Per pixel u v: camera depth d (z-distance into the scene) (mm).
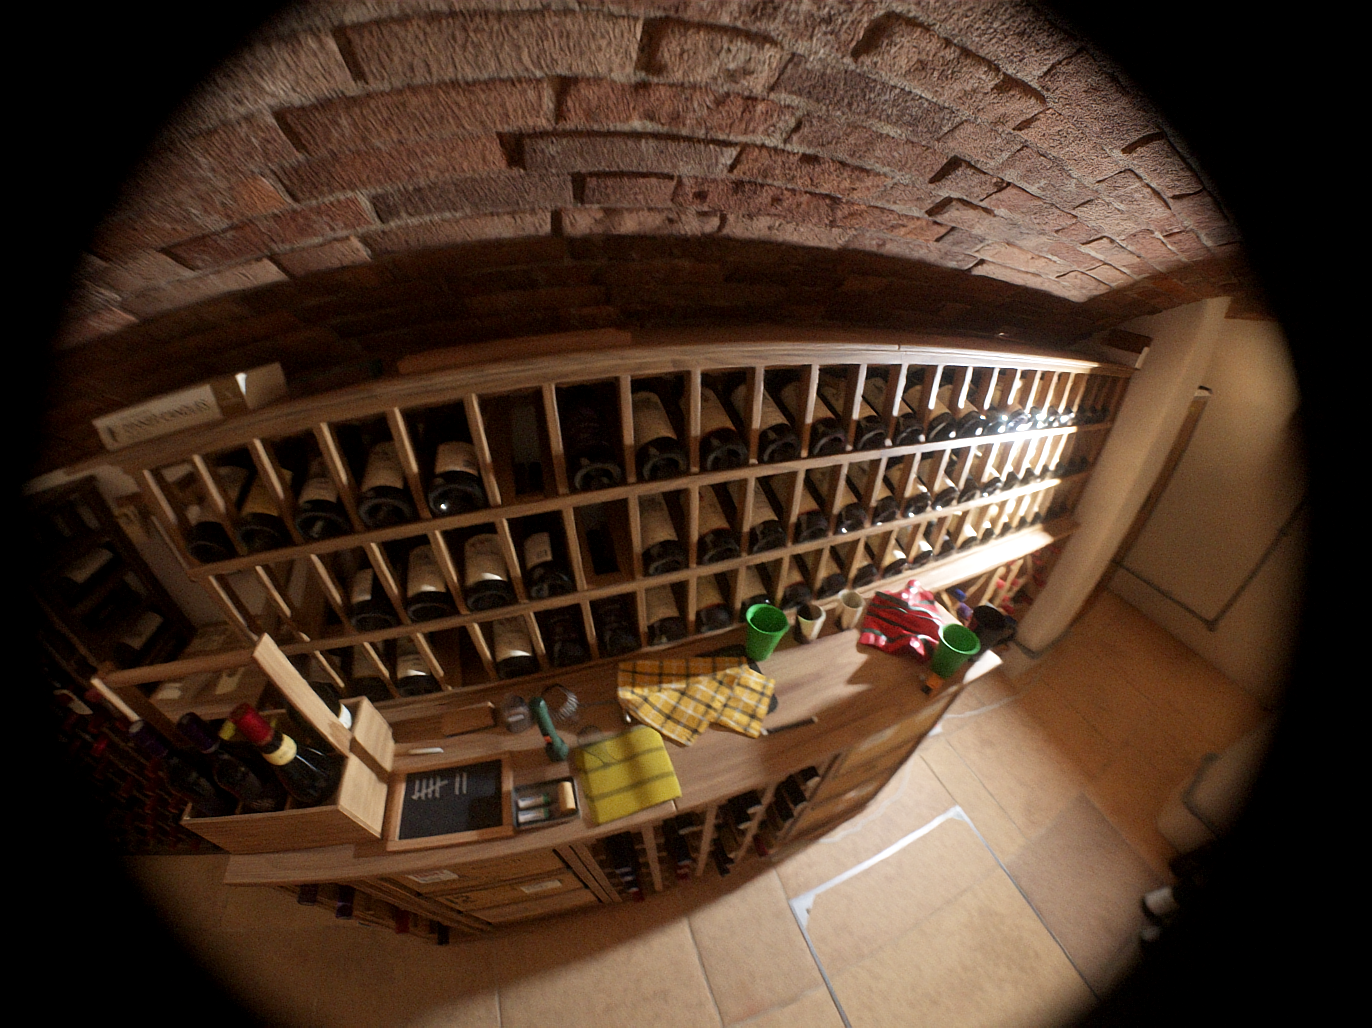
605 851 775
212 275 313
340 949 783
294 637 594
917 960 786
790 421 739
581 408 627
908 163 367
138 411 318
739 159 365
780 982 797
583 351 470
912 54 214
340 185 281
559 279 566
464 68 204
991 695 1539
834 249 567
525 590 675
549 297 604
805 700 726
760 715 699
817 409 693
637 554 693
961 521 1001
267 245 312
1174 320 768
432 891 608
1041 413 838
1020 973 681
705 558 735
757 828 902
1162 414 874
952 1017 639
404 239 391
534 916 867
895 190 423
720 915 970
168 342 373
